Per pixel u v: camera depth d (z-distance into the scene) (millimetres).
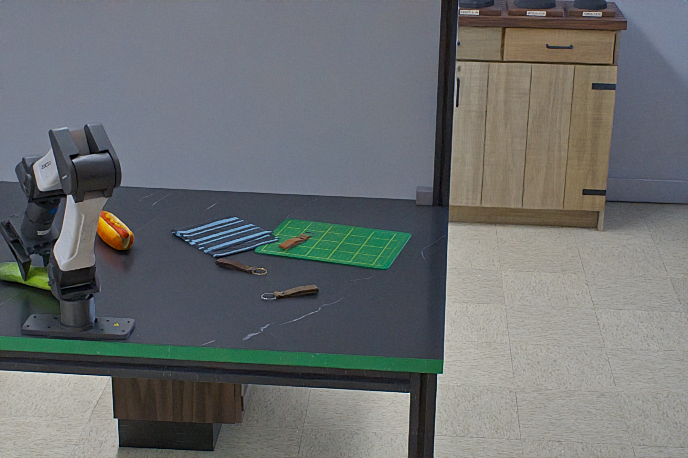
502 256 4829
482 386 3853
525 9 4825
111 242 2752
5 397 3742
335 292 2575
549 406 3745
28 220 2465
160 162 3126
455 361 4005
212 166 3118
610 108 4894
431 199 3059
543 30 4807
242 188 3132
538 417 3683
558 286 4571
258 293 2564
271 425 3614
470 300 4444
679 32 5163
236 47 3007
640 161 5365
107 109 3089
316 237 2849
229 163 3111
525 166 5000
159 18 2998
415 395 2344
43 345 2363
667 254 4876
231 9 2976
